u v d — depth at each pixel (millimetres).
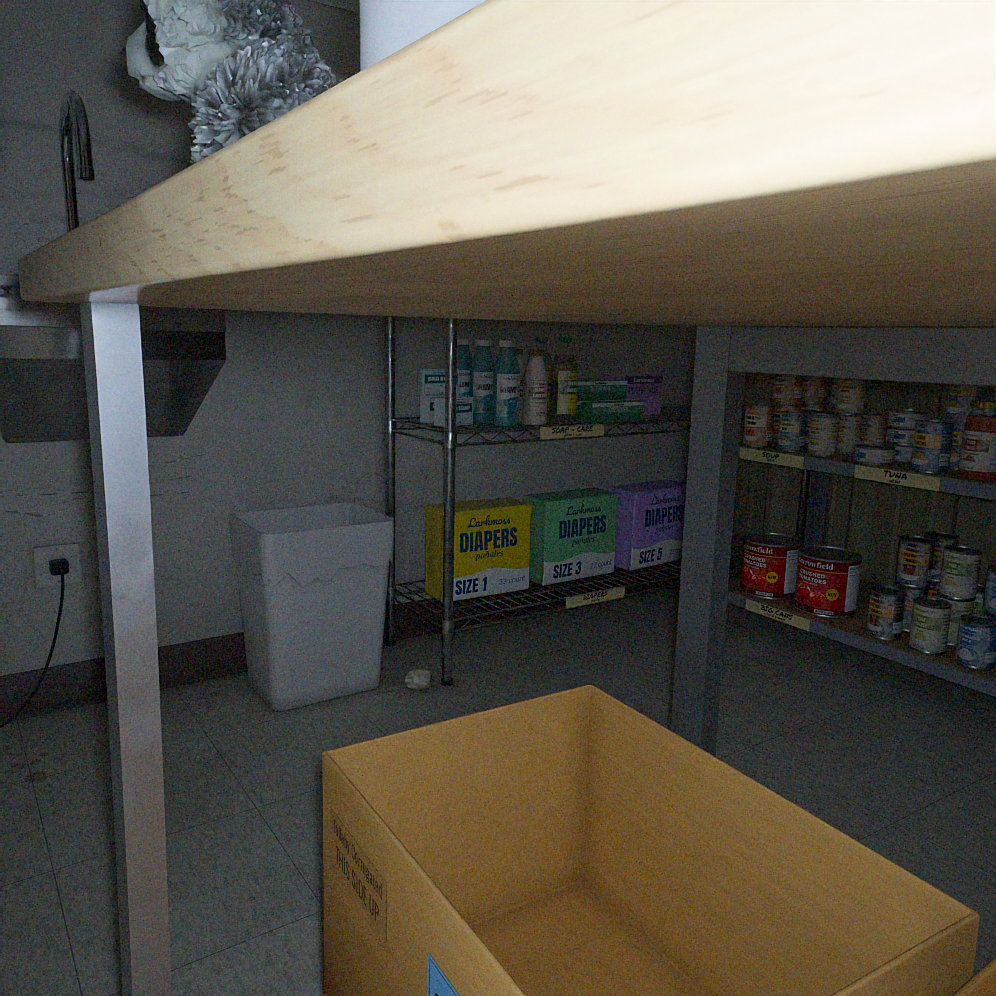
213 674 1979
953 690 2022
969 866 1352
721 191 82
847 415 2145
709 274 179
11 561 1711
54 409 1497
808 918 692
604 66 92
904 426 2040
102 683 1845
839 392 2158
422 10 274
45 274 492
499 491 2356
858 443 2167
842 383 2147
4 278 1611
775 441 2330
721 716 1844
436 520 2047
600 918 899
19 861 1308
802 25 72
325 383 2015
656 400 2376
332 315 1997
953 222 96
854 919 654
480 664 2095
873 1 67
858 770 1634
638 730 854
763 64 75
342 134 148
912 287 212
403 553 2216
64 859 1313
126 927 684
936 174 69
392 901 643
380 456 2130
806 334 860
